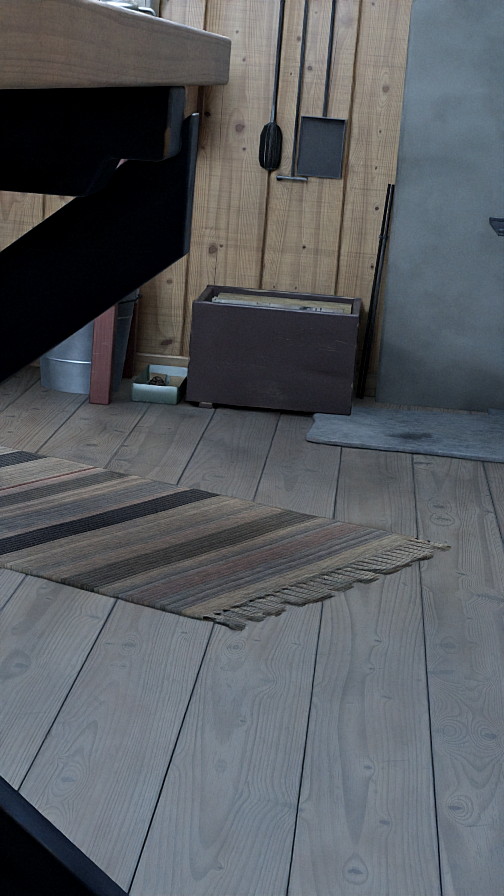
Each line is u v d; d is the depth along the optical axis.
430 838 1.807
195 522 2.959
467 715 2.171
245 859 1.725
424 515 3.164
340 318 3.933
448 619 2.557
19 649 2.280
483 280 4.167
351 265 4.260
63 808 1.808
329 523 3.024
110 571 2.636
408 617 2.551
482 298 4.175
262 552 2.808
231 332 3.956
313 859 1.737
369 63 4.167
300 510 3.127
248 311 3.945
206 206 4.257
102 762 1.935
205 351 3.968
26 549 2.717
